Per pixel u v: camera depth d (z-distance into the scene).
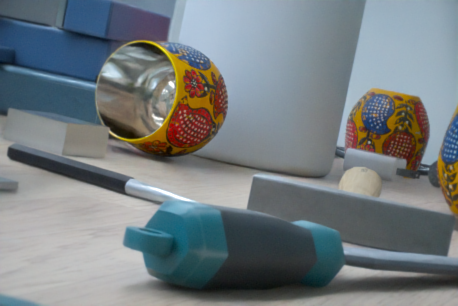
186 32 0.953
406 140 1.157
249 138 0.917
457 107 0.880
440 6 1.672
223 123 0.920
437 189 1.111
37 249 0.409
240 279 0.402
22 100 0.947
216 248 0.383
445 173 0.871
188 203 0.392
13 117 0.764
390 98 1.164
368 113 1.164
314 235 0.436
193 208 0.384
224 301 0.384
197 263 0.380
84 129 0.753
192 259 0.380
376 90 1.177
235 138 0.918
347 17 0.937
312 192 0.592
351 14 0.941
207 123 0.840
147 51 0.866
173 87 0.902
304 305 0.404
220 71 0.921
